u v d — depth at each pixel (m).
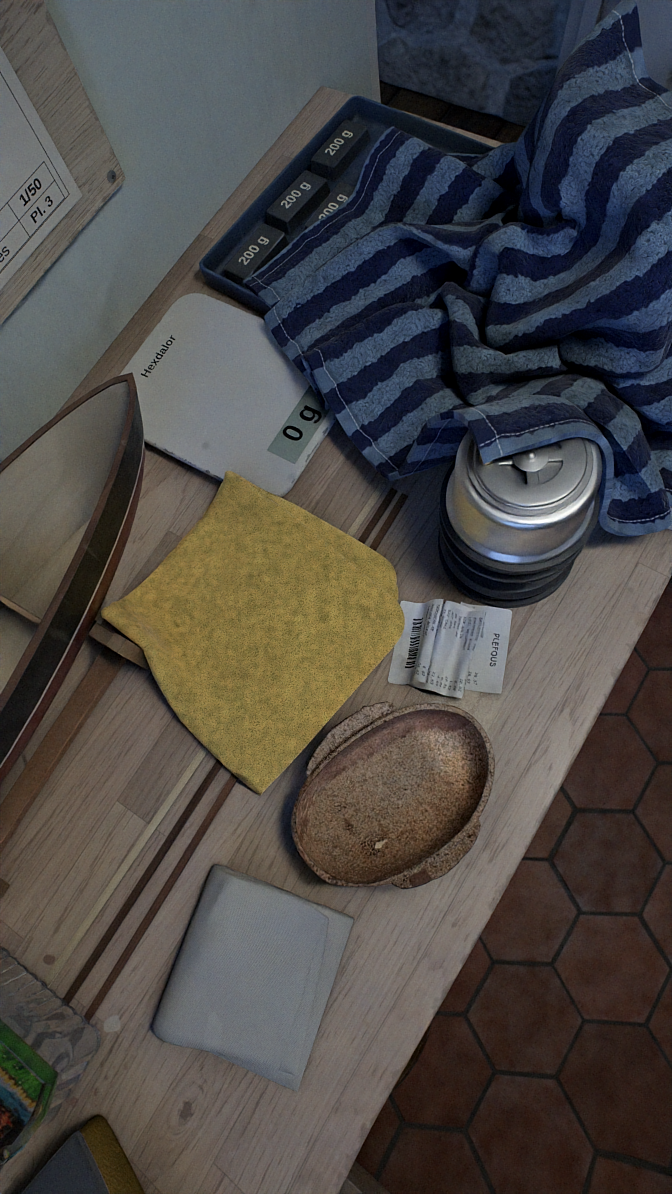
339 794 0.436
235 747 0.449
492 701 0.447
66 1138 0.401
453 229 0.497
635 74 0.413
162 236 0.571
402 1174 1.071
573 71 0.406
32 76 0.407
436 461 0.448
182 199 0.569
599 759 1.225
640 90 0.410
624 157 0.383
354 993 0.405
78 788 0.466
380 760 0.439
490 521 0.369
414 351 0.493
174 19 0.480
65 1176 0.365
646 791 1.198
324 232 0.556
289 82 0.607
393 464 0.477
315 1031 0.398
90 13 0.430
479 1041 1.115
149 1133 0.396
